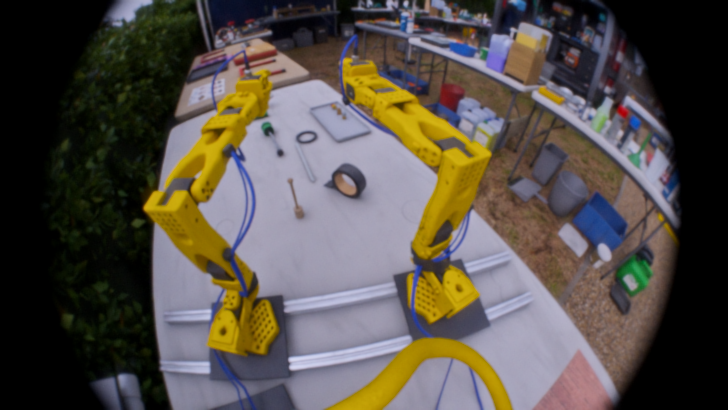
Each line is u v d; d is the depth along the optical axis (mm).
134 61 743
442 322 345
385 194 559
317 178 595
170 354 310
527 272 420
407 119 265
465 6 6152
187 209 184
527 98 2905
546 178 1596
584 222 1307
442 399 287
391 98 285
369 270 436
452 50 1533
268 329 322
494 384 170
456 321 345
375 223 505
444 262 319
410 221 508
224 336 262
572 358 291
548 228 1385
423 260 328
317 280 423
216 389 285
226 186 583
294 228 497
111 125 584
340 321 375
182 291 393
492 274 422
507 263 436
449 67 3555
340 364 329
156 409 362
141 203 803
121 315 350
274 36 4554
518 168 1794
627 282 977
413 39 1816
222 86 1106
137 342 434
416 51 4062
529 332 341
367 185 578
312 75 3125
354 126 751
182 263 433
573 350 301
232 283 281
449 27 6523
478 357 184
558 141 2164
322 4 4462
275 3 3974
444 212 256
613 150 800
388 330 364
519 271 423
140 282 616
